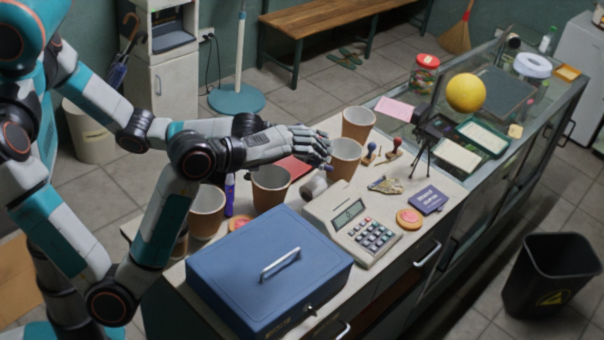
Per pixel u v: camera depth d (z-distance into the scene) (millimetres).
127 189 2641
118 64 2428
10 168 808
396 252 1308
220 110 3226
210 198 1270
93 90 1214
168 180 841
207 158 835
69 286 1352
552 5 3672
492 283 2460
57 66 1090
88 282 888
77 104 1229
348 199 1350
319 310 1149
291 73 3716
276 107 3364
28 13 776
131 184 2672
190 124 1285
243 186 1423
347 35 4316
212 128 1255
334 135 1650
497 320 2292
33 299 2061
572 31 3170
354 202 1349
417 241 1366
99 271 891
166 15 2604
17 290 2079
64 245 864
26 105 886
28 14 776
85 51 2626
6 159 804
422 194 1466
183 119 2961
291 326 1109
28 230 854
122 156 2827
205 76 3417
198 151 824
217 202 1265
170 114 2861
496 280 2477
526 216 2866
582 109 3349
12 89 889
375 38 4346
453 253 1724
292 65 3806
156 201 862
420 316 2270
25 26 779
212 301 1086
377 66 3964
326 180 1483
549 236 2232
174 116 2893
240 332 1048
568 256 2315
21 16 771
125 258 891
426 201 1446
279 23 3325
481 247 2415
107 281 892
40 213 845
